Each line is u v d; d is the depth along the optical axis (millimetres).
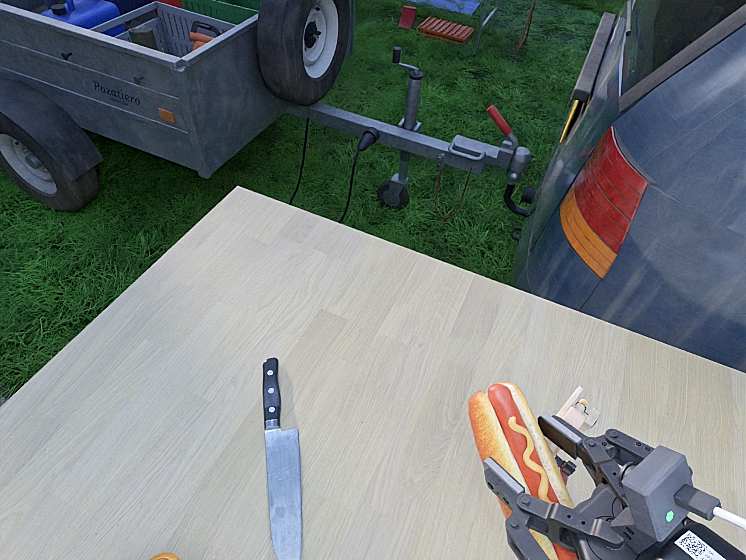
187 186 2260
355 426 688
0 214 2044
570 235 1013
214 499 614
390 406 712
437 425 697
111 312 792
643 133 850
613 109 965
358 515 611
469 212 2272
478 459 668
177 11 1854
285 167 2387
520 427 377
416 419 701
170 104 1530
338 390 724
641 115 868
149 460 641
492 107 1650
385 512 616
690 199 777
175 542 580
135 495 611
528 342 802
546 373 765
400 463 658
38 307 1735
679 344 893
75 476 622
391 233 2082
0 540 570
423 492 635
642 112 868
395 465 656
